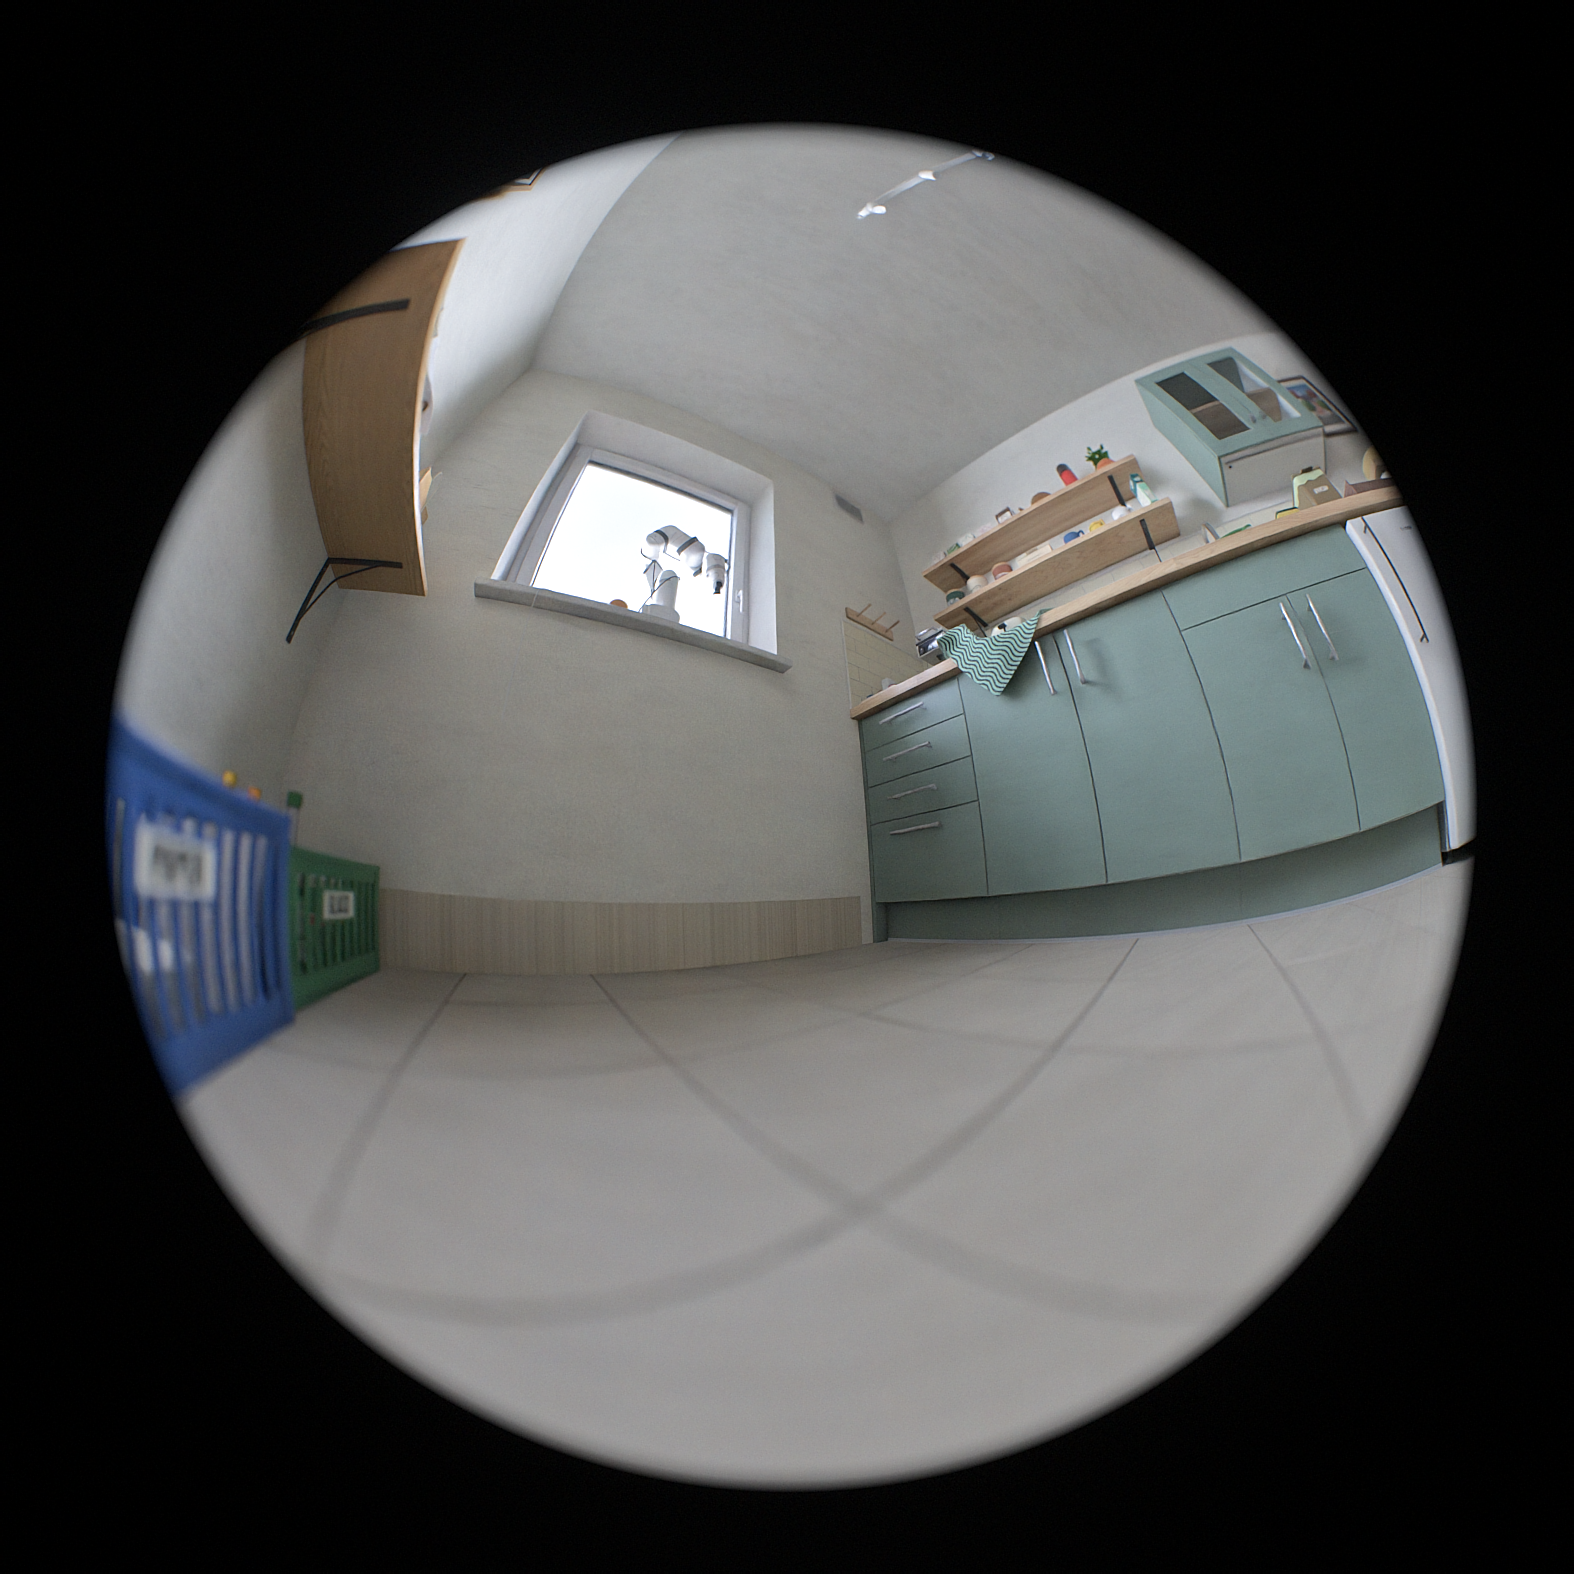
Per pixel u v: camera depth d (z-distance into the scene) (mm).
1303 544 269
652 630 1120
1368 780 225
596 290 608
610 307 729
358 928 495
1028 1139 191
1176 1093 166
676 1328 65
